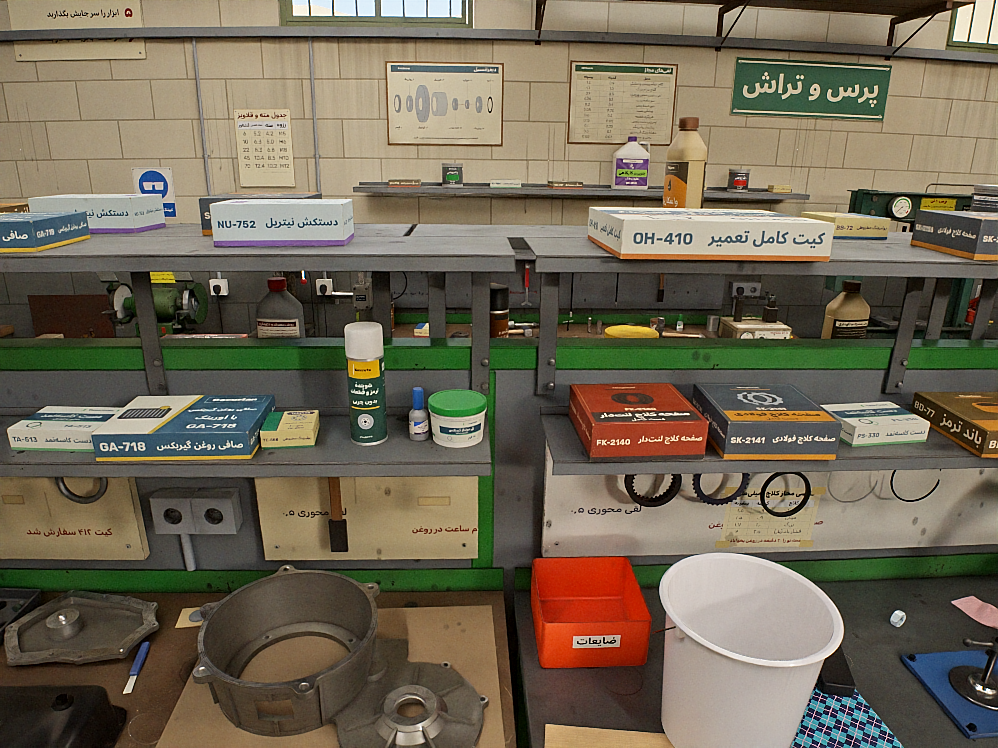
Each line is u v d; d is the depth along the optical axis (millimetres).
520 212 3590
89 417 1132
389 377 1289
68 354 1240
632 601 1338
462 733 1060
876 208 3275
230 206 1055
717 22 3316
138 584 1402
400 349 1268
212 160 3425
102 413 1151
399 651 1240
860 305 1476
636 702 1146
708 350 1297
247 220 1064
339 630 1292
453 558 1392
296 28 3194
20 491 1296
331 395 1296
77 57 3218
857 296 1474
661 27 3313
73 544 1341
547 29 3294
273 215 1065
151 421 1095
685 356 1299
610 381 1313
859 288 1469
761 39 3305
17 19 3143
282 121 3369
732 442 1089
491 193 3315
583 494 1355
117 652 1194
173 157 3410
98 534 1336
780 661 879
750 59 3373
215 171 3444
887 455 1120
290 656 1236
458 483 1334
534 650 1270
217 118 3358
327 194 3512
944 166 3605
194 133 3376
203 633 1114
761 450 1095
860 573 1481
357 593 1255
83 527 1329
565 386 1313
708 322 3693
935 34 3372
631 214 1057
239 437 1063
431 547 1380
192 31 3173
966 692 1136
